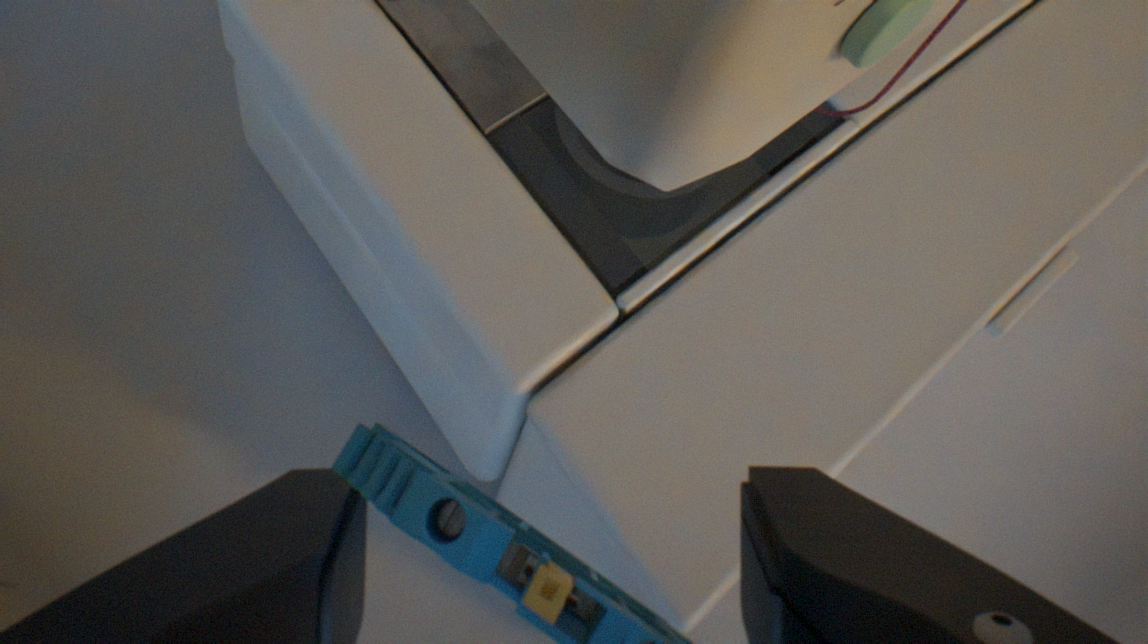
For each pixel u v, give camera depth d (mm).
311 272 284
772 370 208
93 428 254
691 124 128
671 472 194
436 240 212
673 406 201
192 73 314
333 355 272
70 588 236
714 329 211
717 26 114
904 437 285
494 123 231
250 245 286
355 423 264
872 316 219
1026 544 275
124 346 266
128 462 251
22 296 269
